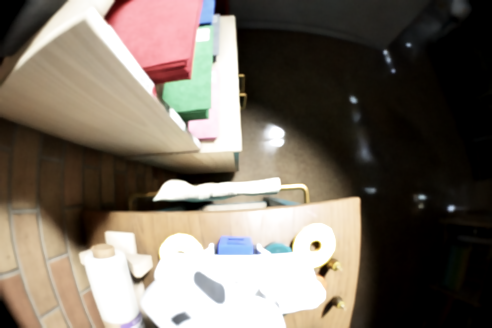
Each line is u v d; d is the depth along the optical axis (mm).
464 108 1556
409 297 1134
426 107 1419
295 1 1041
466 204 1319
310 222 307
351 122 1307
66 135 224
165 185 398
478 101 1172
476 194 1363
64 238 227
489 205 1388
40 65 66
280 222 305
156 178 763
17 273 84
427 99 1440
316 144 1266
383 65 1433
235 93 499
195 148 451
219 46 477
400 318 1096
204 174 1201
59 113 150
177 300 96
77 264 243
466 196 1333
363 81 1374
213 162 707
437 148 1361
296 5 1084
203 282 108
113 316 174
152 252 286
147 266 250
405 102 1390
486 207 1370
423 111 1404
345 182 1243
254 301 119
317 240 303
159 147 406
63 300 164
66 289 185
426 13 1994
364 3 902
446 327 661
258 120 1265
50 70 79
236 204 989
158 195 386
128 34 168
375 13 973
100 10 65
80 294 218
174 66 173
